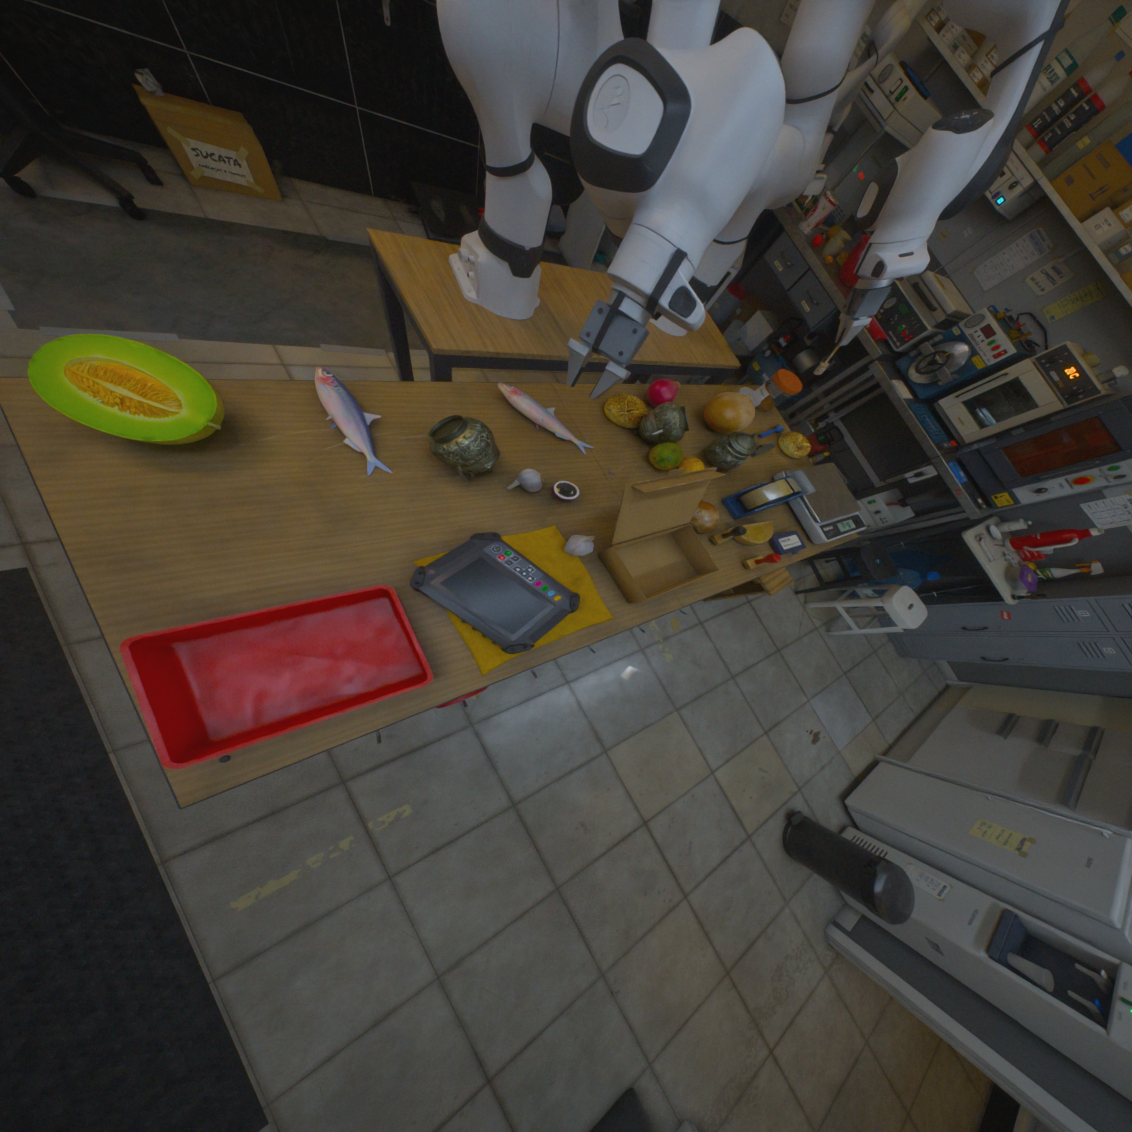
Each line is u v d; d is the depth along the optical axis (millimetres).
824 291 1722
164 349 1220
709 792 1532
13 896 786
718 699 1696
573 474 664
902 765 1883
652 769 1461
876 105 1423
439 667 477
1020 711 1990
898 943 1434
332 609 445
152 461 421
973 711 2110
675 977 1263
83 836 847
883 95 1398
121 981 808
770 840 1579
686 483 488
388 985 976
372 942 988
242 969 884
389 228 1763
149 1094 779
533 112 434
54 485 382
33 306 1113
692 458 763
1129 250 1278
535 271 648
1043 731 1771
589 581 606
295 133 1497
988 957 1134
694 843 1438
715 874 1434
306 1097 864
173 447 433
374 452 529
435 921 1054
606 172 288
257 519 445
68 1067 750
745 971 1366
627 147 271
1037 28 408
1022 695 2117
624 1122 1045
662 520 593
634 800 1394
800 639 2050
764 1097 1261
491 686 1312
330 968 942
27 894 793
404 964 1000
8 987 750
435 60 1420
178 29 1191
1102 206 1280
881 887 1262
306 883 972
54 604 942
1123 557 1664
